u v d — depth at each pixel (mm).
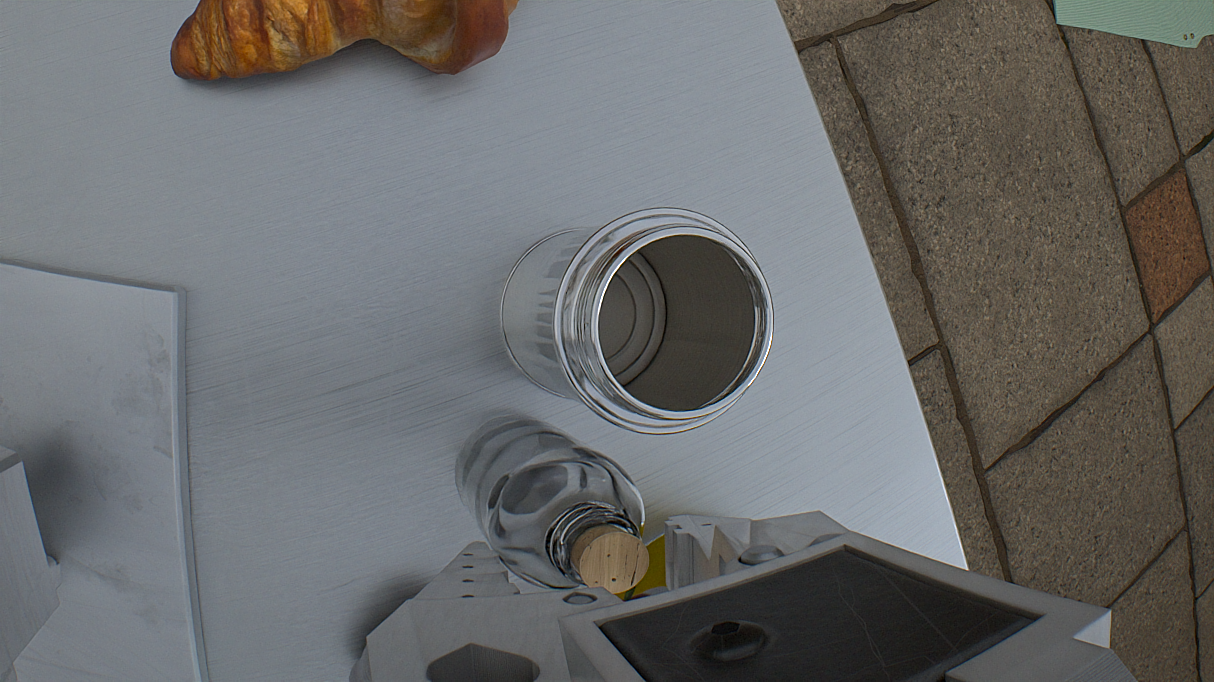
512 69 285
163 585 184
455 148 272
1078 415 1447
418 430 240
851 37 1533
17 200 221
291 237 247
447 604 90
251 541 212
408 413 241
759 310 206
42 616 133
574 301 197
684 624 57
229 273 238
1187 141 1766
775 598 59
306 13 236
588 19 298
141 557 185
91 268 224
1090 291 1542
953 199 1499
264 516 216
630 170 287
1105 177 1639
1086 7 1754
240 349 232
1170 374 1554
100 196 231
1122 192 1645
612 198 282
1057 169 1600
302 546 216
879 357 292
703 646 51
